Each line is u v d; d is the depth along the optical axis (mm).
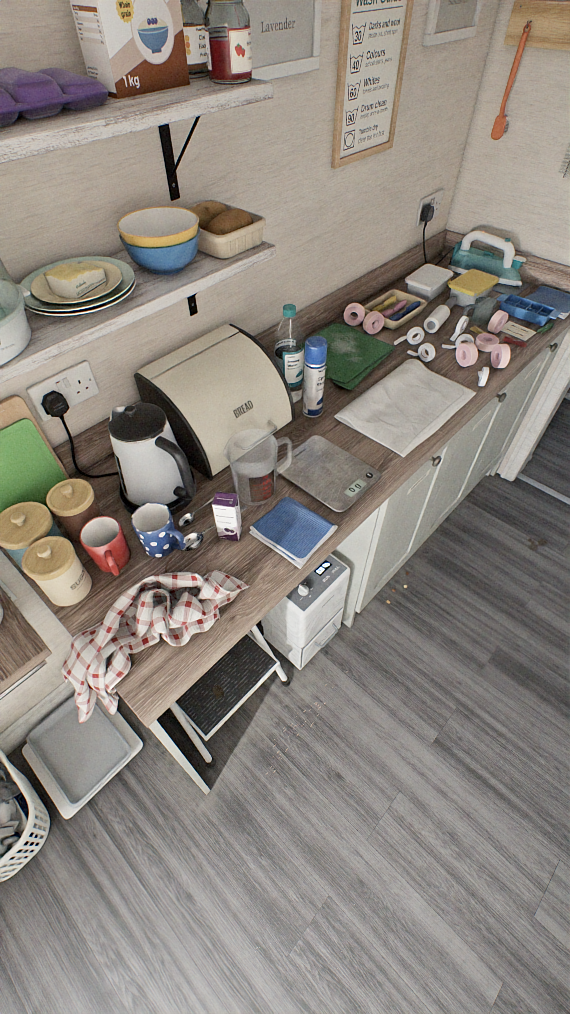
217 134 984
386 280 1740
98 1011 1209
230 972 1253
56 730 1614
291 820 1467
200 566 991
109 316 798
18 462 992
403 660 1788
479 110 1596
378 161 1390
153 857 1411
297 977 1246
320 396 1248
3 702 1453
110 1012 1208
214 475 1159
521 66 1459
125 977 1249
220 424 1109
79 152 819
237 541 1031
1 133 582
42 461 1028
